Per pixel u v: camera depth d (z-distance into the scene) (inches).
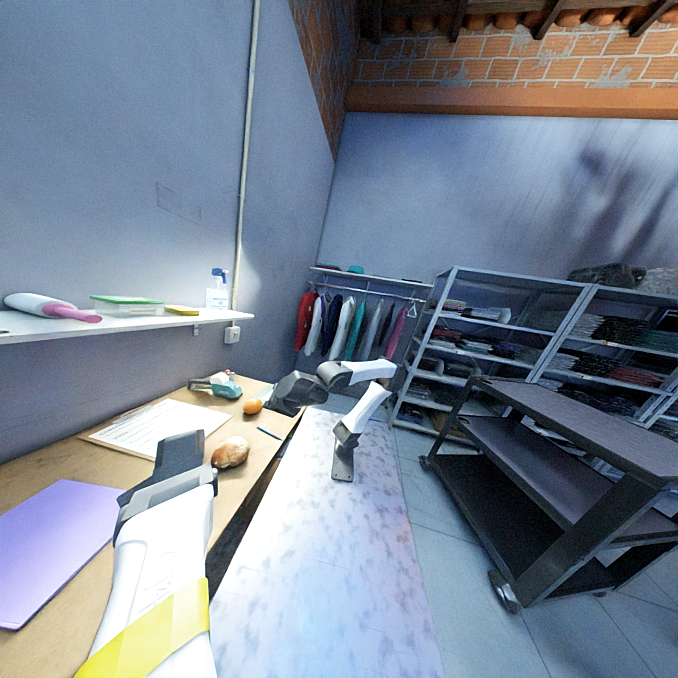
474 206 60.05
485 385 39.85
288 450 22.41
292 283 60.31
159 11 17.56
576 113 49.95
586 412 34.26
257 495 34.00
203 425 24.45
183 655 3.31
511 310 65.48
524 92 49.69
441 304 53.95
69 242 16.58
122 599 4.12
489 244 61.85
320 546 14.32
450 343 59.22
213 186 27.15
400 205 63.85
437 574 32.06
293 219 49.78
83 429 21.31
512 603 28.89
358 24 51.86
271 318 54.18
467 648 25.31
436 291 68.53
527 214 58.03
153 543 5.26
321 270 64.55
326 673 9.52
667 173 50.29
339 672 9.61
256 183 34.45
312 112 43.98
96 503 14.76
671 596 34.59
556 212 56.61
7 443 16.60
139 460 18.85
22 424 17.08
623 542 23.30
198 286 29.54
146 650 3.32
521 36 49.08
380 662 10.07
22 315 14.25
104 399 22.34
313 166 51.45
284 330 65.14
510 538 34.33
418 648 10.69
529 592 26.69
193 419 25.13
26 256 14.82
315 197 57.88
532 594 26.35
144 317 19.54
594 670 25.32
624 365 60.83
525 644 26.45
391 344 59.16
